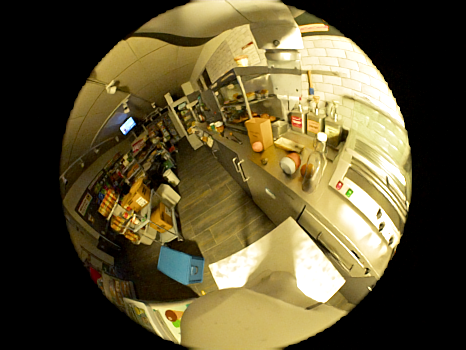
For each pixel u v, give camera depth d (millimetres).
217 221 1443
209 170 2428
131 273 724
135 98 1225
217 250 1121
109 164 1980
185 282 611
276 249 313
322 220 312
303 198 368
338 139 404
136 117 2495
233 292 52
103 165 1745
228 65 935
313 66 296
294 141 648
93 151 784
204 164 2706
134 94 1022
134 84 723
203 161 2843
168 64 890
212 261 1018
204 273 902
